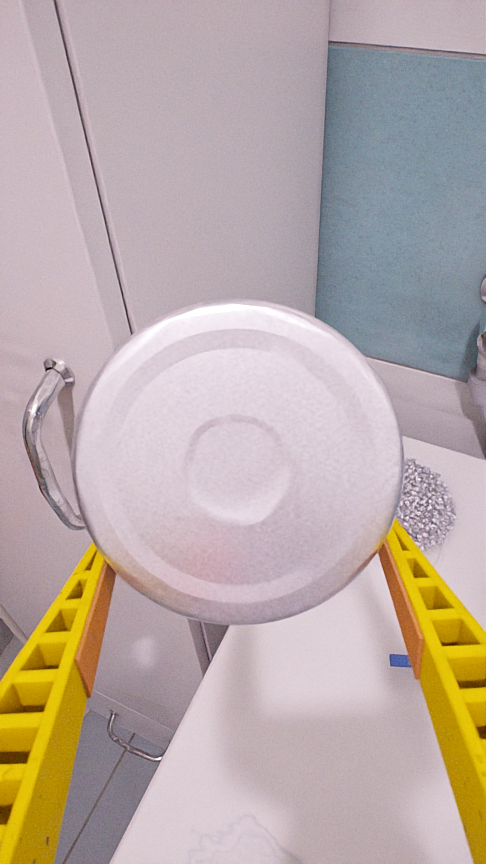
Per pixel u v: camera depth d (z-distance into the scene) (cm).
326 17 43.5
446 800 42.4
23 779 10.6
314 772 44.1
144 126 27.7
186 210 33.5
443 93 44.6
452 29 41.4
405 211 52.4
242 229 41.1
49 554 60.0
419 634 13.2
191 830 42.1
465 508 58.8
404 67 44.5
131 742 124.5
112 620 66.9
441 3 40.6
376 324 62.4
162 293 33.8
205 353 14.7
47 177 24.7
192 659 64.0
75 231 26.3
